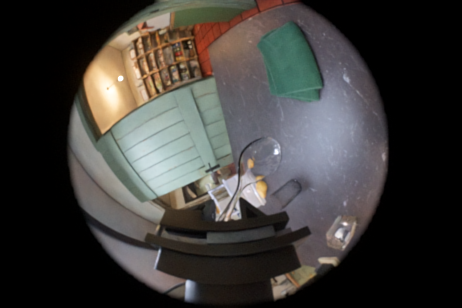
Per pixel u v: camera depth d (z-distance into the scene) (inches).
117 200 36.33
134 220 42.47
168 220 2.23
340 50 2.02
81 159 15.63
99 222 12.80
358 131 3.57
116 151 25.11
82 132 13.80
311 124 7.81
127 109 86.07
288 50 5.34
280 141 13.04
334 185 6.73
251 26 6.64
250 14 23.56
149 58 89.20
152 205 50.97
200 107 34.14
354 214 3.73
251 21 6.06
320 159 8.01
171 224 2.12
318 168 8.51
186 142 37.02
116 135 23.96
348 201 4.87
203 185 393.68
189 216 2.43
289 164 12.97
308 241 11.88
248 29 7.26
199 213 2.54
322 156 7.68
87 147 17.62
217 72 20.02
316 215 9.73
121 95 73.24
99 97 35.37
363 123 2.97
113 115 57.39
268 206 26.41
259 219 2.22
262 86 11.41
